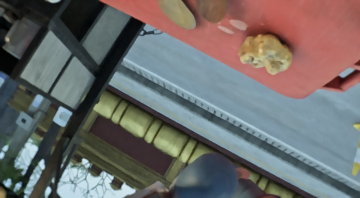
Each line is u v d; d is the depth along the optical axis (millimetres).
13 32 870
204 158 130
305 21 301
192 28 441
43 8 840
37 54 852
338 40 296
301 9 287
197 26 449
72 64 1074
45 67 924
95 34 1129
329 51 323
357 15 248
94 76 1298
